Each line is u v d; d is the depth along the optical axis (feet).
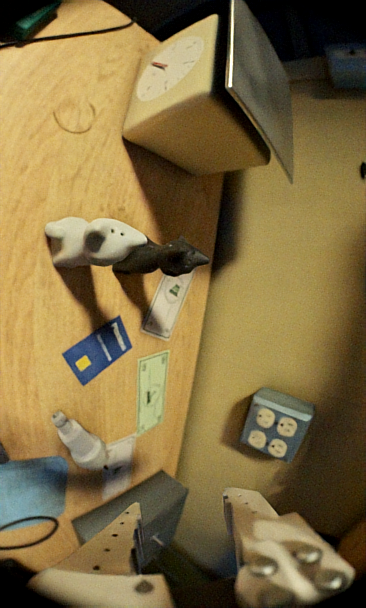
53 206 0.547
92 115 0.535
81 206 0.621
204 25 0.345
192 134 0.607
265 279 1.163
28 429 0.569
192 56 0.397
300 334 1.038
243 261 1.247
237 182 1.251
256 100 0.401
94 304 0.742
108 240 0.380
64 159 0.525
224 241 1.326
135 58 0.542
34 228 0.518
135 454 1.066
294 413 0.887
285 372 1.082
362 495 0.679
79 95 0.468
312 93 0.845
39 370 0.601
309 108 0.884
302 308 1.033
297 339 1.047
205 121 0.523
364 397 0.797
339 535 0.677
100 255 0.390
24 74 0.298
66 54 0.352
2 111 0.314
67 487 0.704
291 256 1.065
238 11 0.251
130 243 0.409
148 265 0.657
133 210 0.789
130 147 0.696
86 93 0.482
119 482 0.987
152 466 1.228
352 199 0.830
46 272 0.580
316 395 0.962
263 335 1.171
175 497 1.069
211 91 0.399
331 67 0.603
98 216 0.680
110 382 0.858
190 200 1.036
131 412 0.988
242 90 0.341
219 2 1.228
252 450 1.175
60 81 0.395
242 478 1.202
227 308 1.318
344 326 0.891
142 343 0.971
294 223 1.044
